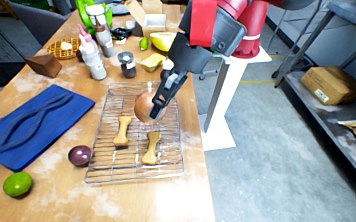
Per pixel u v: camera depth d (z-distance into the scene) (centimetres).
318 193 121.6
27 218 36.4
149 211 37.2
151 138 44.5
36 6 279.0
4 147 43.9
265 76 207.6
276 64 224.7
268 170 131.2
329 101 142.1
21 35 261.1
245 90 190.4
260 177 127.6
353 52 170.7
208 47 25.7
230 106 174.1
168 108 56.7
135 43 84.3
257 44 75.6
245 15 66.6
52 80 65.0
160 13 100.0
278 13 277.1
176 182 41.2
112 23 98.8
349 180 128.4
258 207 114.7
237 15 23.7
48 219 36.2
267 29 292.9
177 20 103.2
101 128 51.1
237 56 76.8
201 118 161.9
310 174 130.1
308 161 136.8
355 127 126.8
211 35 23.4
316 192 122.0
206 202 38.5
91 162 44.1
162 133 50.3
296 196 119.8
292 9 49.5
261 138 149.8
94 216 36.5
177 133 47.1
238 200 117.1
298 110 172.2
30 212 37.1
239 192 120.5
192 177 42.1
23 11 157.2
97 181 38.4
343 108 145.1
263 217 111.1
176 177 42.0
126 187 40.3
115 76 67.2
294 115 167.8
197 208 37.7
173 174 42.5
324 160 137.8
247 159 136.8
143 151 46.4
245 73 210.8
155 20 95.2
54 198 38.7
